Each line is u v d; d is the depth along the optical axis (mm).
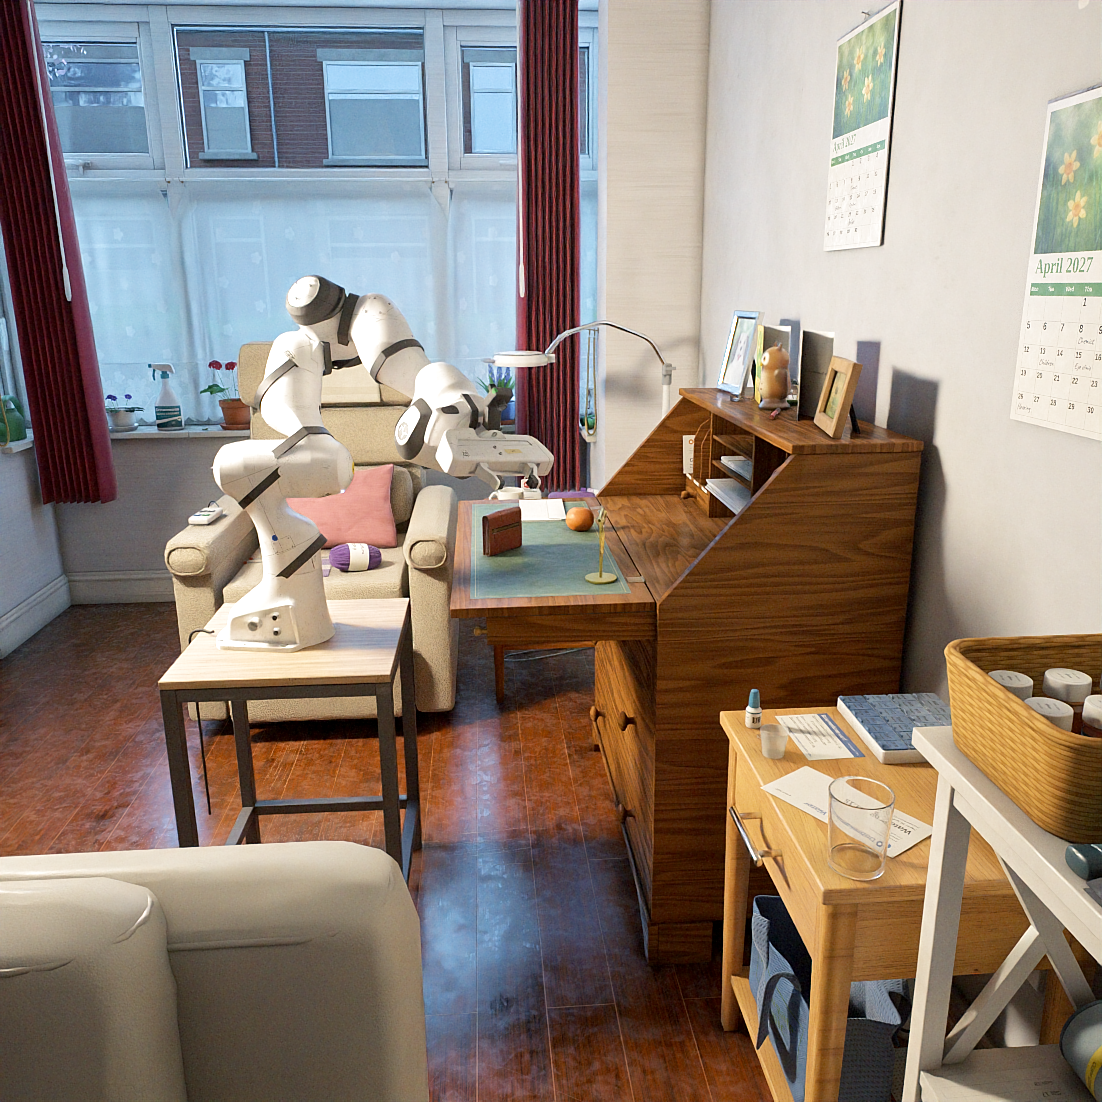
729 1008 1653
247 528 2980
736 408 2035
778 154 2379
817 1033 1166
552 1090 1545
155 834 2280
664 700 1685
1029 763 808
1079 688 905
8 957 566
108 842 2248
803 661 1687
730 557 1624
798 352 2272
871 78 1796
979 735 893
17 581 3534
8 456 3493
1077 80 1198
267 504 1733
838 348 2018
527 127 3477
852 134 1893
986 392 1434
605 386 3308
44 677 3210
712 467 2217
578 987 1771
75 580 3926
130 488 3863
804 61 2175
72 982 564
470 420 1543
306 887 665
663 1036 1654
